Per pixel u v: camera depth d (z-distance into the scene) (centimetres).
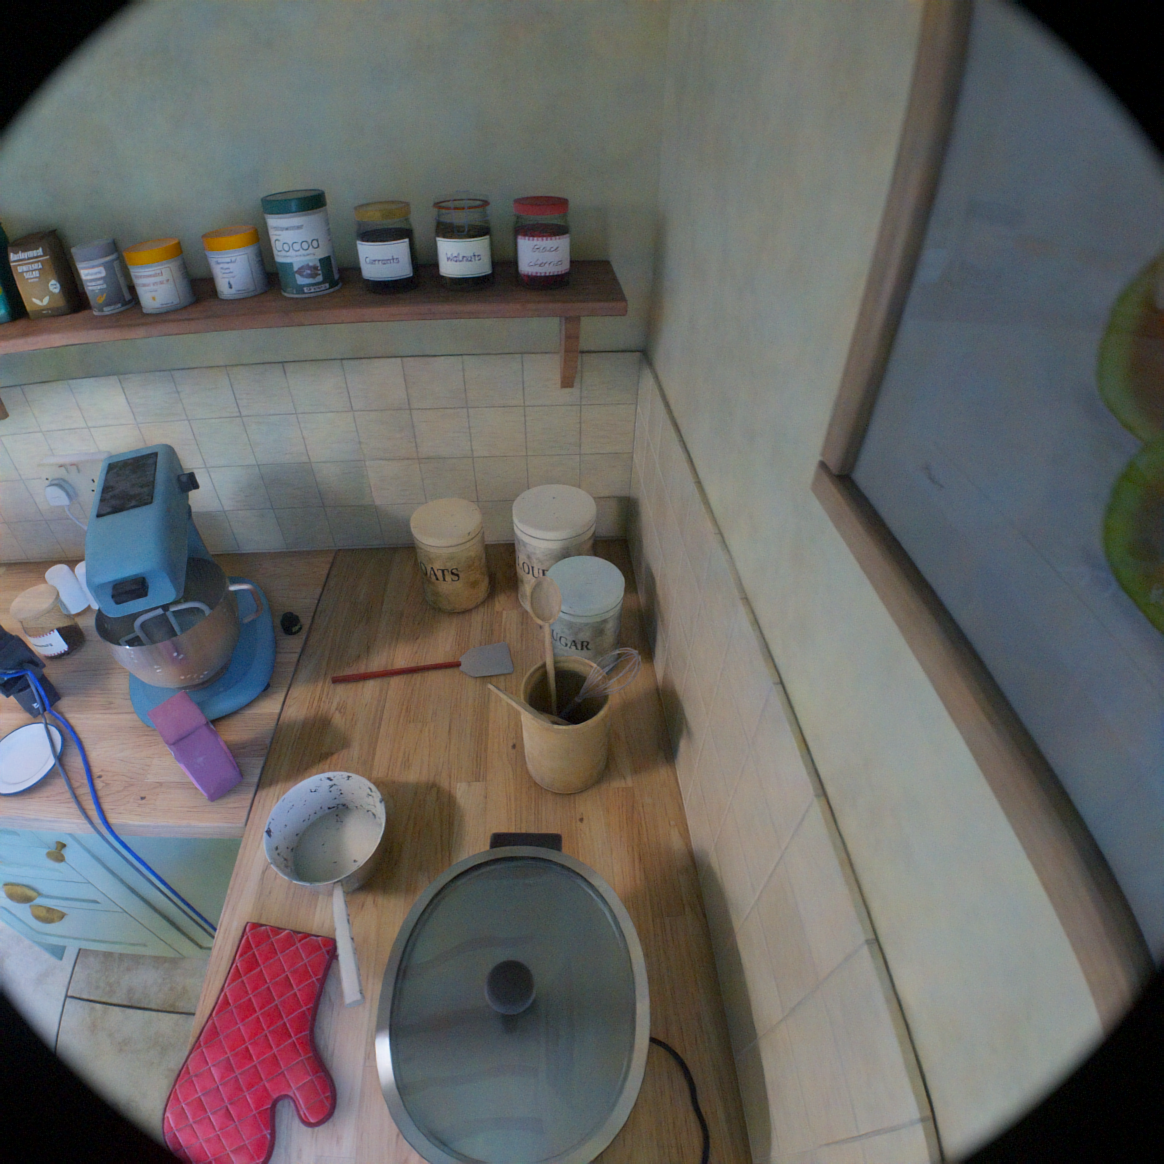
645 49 77.8
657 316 96.0
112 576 76.1
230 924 71.6
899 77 29.1
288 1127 55.3
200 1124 52.1
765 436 52.9
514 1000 47.3
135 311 80.8
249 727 94.5
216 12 69.5
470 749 92.3
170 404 105.0
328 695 99.7
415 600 117.0
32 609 96.8
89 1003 131.7
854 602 38.7
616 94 81.3
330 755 91.1
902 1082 29.7
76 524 119.6
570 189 89.3
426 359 103.8
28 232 84.2
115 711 95.7
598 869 78.7
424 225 91.1
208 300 82.8
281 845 76.4
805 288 43.4
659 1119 57.4
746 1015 57.8
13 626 109.7
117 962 141.1
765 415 52.7
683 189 75.6
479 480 120.0
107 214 84.7
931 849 30.5
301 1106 55.4
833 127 36.8
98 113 75.2
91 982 136.0
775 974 50.2
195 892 107.9
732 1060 61.7
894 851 34.1
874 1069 32.9
